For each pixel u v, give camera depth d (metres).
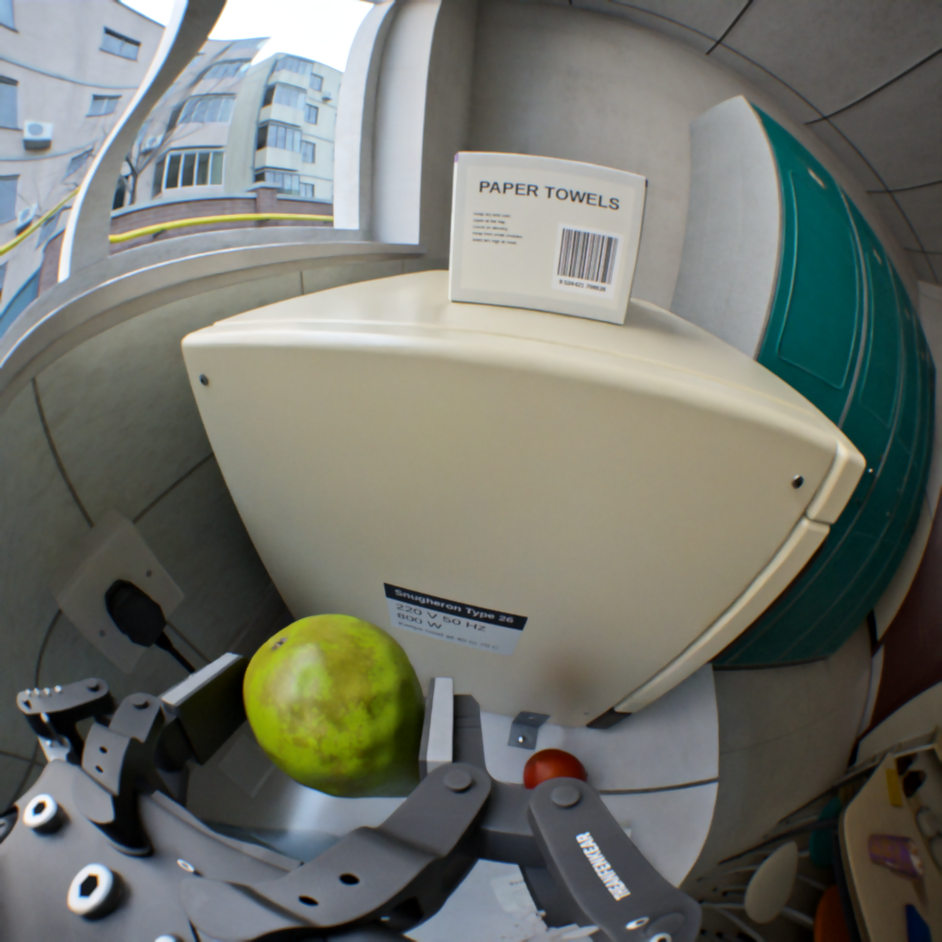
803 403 0.111
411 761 0.070
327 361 0.115
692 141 0.489
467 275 0.166
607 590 0.147
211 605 0.275
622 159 0.639
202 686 0.065
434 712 0.069
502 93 0.587
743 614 0.135
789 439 0.083
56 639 0.093
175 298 0.188
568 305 0.164
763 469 0.093
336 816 0.204
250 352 0.121
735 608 0.136
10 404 0.058
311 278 0.336
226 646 0.297
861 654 0.707
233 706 0.075
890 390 0.279
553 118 0.612
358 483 0.146
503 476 0.125
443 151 0.585
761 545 0.110
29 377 0.077
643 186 0.116
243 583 0.323
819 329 0.352
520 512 0.133
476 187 0.137
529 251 0.152
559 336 0.122
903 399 0.239
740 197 0.376
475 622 0.189
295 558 0.203
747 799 0.470
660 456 0.103
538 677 0.219
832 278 0.275
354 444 0.134
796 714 0.712
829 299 0.306
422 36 0.274
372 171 0.531
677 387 0.091
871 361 0.298
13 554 0.063
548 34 0.337
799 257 0.300
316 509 0.166
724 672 1.023
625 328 0.159
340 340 0.110
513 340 0.109
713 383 0.097
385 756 0.064
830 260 0.254
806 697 0.757
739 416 0.087
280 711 0.063
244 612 0.327
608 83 0.464
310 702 0.065
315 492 0.158
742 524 0.107
